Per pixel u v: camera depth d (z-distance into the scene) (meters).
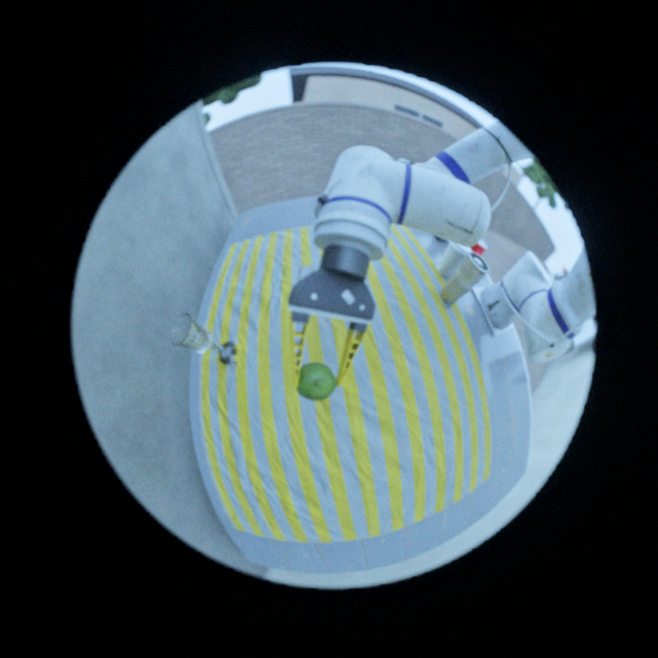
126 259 0.132
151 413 0.182
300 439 0.286
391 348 0.373
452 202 0.107
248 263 0.511
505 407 0.265
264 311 0.421
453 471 0.214
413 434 0.282
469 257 0.274
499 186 1.088
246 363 0.359
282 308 0.424
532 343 0.179
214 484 0.197
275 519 0.170
